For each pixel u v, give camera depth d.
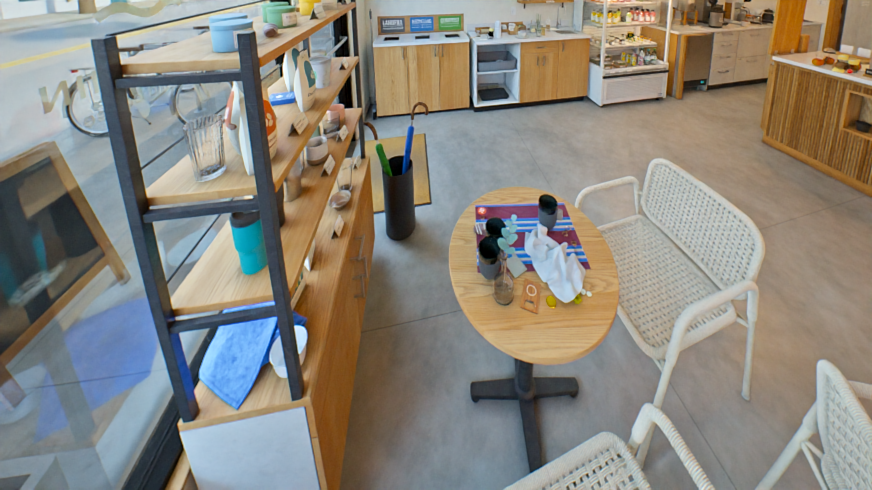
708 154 2.559
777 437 0.943
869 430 0.516
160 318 0.583
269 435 0.672
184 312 0.616
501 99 3.452
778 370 1.125
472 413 1.038
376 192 2.139
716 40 3.772
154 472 0.620
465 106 3.365
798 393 1.052
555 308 0.815
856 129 2.128
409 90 3.201
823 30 4.167
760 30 3.922
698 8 4.203
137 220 0.551
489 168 2.420
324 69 1.122
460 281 0.892
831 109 2.228
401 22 3.496
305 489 0.715
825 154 2.262
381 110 3.164
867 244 1.650
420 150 2.645
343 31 2.638
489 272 0.872
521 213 1.149
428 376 1.144
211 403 0.660
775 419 0.988
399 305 1.407
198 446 0.637
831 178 2.209
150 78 0.531
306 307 0.884
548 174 2.344
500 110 3.410
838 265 1.539
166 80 0.537
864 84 2.042
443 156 2.576
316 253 1.064
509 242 0.830
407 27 3.519
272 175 0.618
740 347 1.211
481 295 0.852
